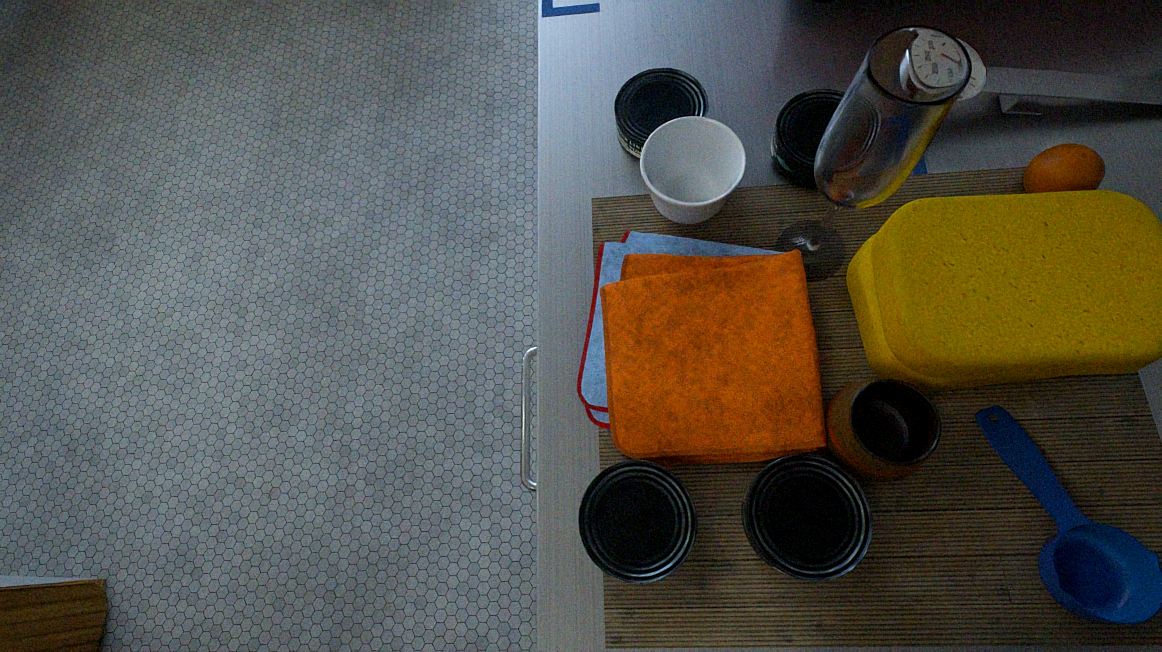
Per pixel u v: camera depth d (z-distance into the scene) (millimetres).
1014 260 416
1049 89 513
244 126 1789
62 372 1582
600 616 441
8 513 1470
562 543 460
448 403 1447
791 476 429
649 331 472
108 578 1393
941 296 413
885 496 446
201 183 1737
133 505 1444
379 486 1399
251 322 1573
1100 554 416
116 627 1356
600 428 484
